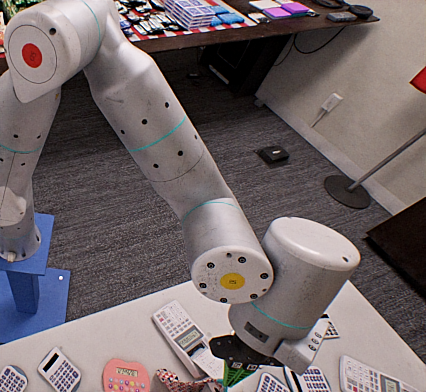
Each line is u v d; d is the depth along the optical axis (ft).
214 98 9.235
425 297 5.542
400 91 6.183
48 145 7.707
